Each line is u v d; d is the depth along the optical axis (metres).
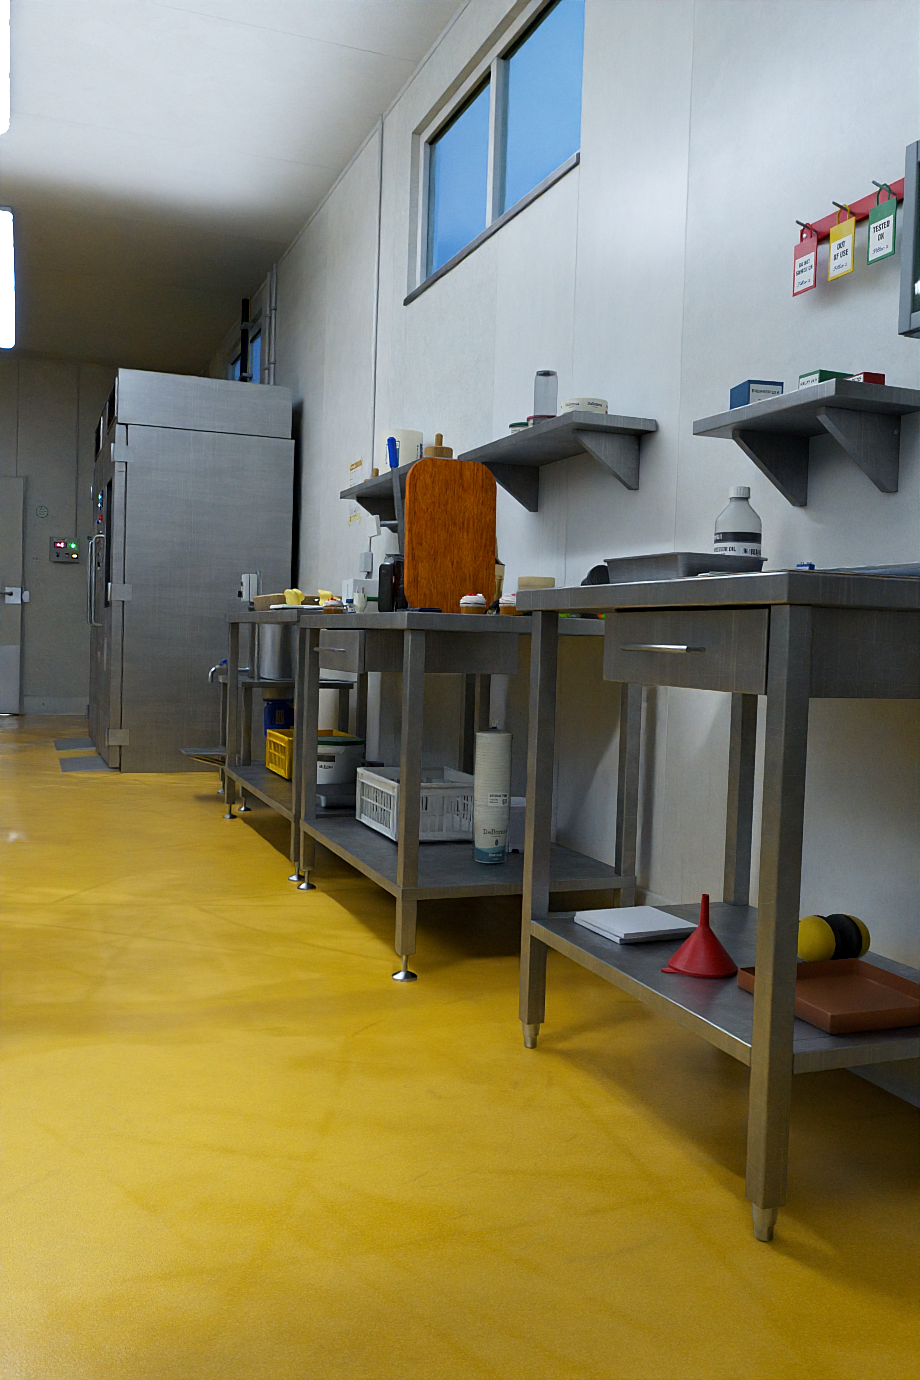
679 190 2.806
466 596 2.765
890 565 2.008
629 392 3.024
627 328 3.039
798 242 2.369
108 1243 1.459
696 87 2.740
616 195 3.106
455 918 3.225
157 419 6.207
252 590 5.018
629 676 1.859
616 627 1.902
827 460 2.274
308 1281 1.388
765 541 2.461
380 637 2.884
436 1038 2.251
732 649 1.591
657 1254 1.475
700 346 2.709
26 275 7.689
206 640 6.360
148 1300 1.337
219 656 6.391
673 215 2.830
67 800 5.188
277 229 6.672
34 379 10.055
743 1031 1.584
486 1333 1.294
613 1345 1.279
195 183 6.019
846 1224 1.566
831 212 2.273
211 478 6.327
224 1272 1.401
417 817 2.614
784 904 1.486
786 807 1.480
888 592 1.492
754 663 1.543
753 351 2.511
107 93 5.029
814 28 2.329
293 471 6.491
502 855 2.929
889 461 2.077
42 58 4.733
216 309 8.372
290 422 6.470
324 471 6.071
